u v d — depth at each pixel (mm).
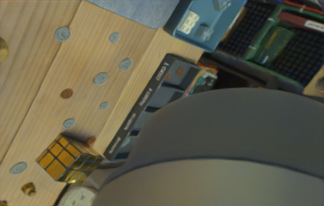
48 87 459
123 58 521
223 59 2107
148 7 469
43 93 459
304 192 68
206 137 100
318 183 71
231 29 1934
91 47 467
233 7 606
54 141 523
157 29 536
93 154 522
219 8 582
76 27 433
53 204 624
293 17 1602
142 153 110
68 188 626
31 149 506
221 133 100
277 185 68
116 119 599
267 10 2002
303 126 103
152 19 487
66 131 532
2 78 407
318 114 110
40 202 595
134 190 75
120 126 619
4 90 418
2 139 461
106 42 480
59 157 507
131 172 82
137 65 554
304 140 97
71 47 445
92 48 469
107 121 586
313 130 102
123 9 442
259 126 101
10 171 503
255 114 107
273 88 143
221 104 114
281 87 1921
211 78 1936
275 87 143
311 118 107
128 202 73
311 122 105
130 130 605
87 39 455
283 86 1915
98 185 584
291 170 72
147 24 486
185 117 114
